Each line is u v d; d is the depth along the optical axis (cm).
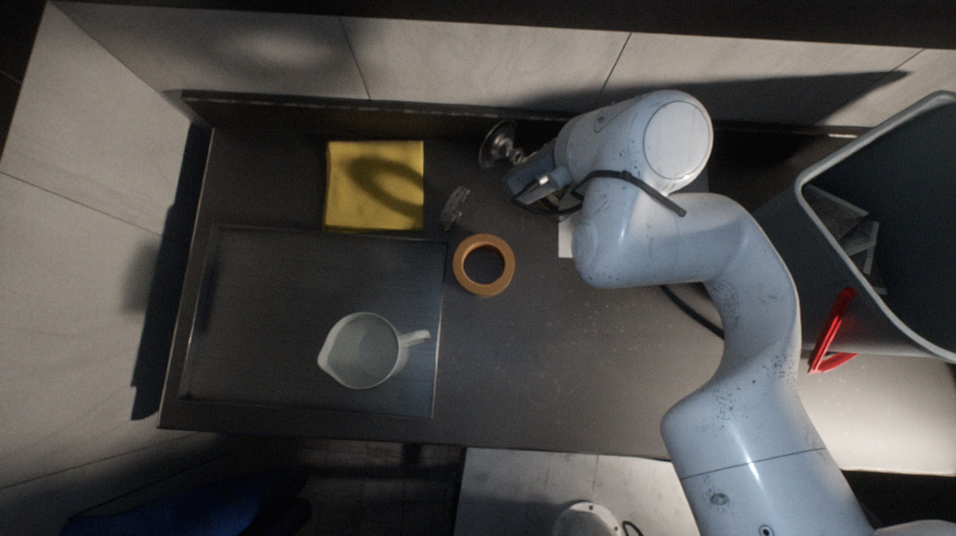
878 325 57.4
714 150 84.5
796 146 81.2
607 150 32.7
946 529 23.1
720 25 56.7
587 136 36.0
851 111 73.4
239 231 82.6
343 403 76.6
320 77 72.5
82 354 67.7
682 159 31.0
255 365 77.7
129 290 76.2
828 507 21.7
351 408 76.4
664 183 31.4
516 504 78.6
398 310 79.9
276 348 78.3
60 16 61.1
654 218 31.7
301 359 78.0
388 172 84.9
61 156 62.5
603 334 79.7
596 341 79.4
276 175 85.3
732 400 24.9
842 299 57.4
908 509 157.6
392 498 157.0
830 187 82.4
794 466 22.7
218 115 82.2
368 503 156.6
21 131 56.8
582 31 59.2
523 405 77.1
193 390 76.8
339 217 82.9
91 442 70.2
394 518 155.7
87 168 66.7
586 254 33.3
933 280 72.1
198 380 77.1
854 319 60.2
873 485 159.1
